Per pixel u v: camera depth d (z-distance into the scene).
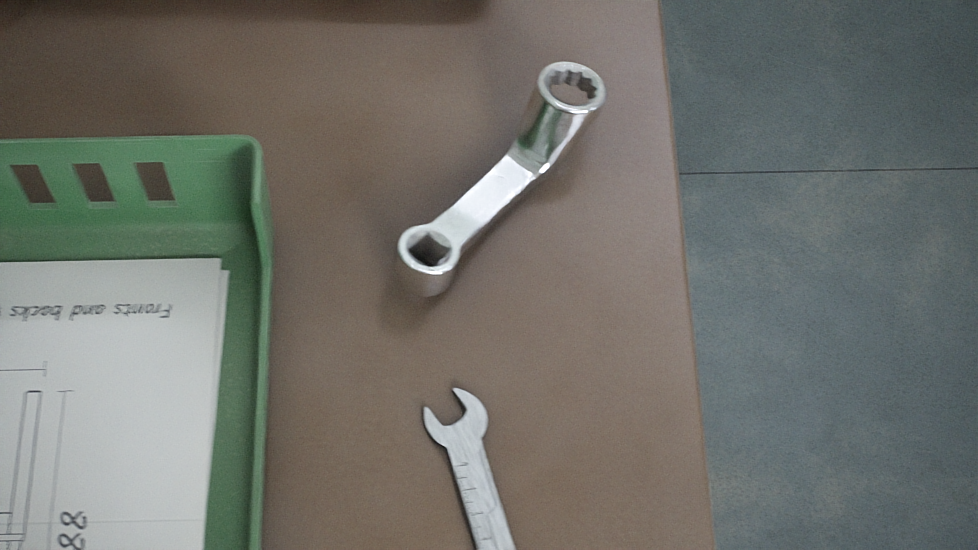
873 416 1.356
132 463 0.532
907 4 1.571
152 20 0.628
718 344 1.388
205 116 0.606
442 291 0.564
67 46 0.622
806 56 1.539
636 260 0.578
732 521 1.309
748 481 1.326
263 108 0.608
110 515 0.523
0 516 0.522
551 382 0.554
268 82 0.614
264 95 0.611
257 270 0.569
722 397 1.363
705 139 1.491
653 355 0.559
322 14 0.630
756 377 1.373
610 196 0.591
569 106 0.570
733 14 1.563
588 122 0.578
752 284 1.417
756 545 1.299
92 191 0.590
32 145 0.525
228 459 0.535
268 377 0.554
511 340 0.562
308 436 0.543
